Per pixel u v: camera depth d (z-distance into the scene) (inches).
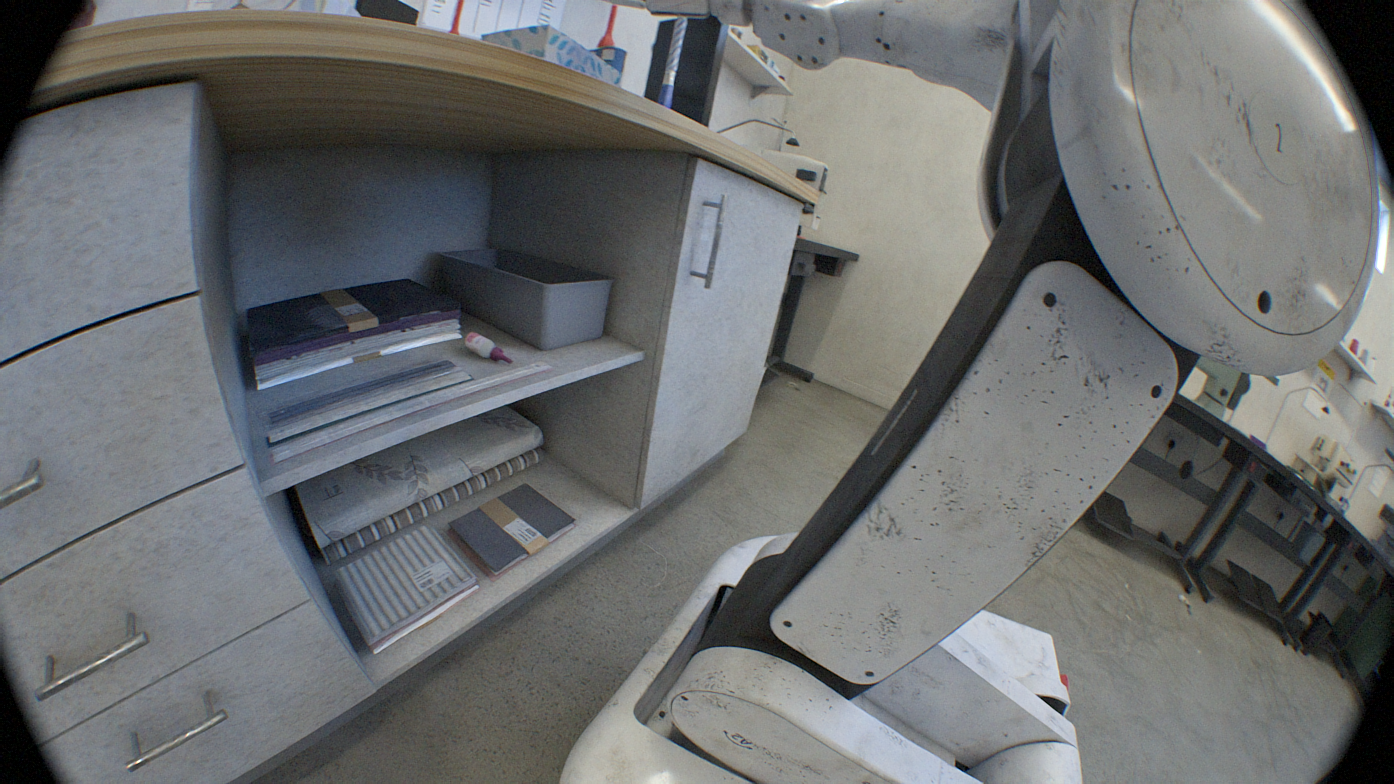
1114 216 2.89
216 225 10.19
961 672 12.27
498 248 37.08
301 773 12.24
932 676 12.95
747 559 20.01
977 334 5.87
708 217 27.36
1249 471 27.95
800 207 40.40
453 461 31.47
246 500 9.19
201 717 6.72
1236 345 2.16
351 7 8.57
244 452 9.33
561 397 37.74
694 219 26.12
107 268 3.28
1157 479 52.68
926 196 67.59
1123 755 17.50
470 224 35.19
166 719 5.02
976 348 5.94
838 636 8.85
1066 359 4.95
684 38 19.99
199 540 7.54
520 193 33.17
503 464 36.30
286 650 11.18
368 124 15.30
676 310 28.87
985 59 7.98
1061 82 2.84
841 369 89.09
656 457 35.14
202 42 2.68
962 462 6.35
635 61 41.73
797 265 50.90
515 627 28.12
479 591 25.43
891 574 7.69
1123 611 35.22
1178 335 2.99
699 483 50.15
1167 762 14.55
